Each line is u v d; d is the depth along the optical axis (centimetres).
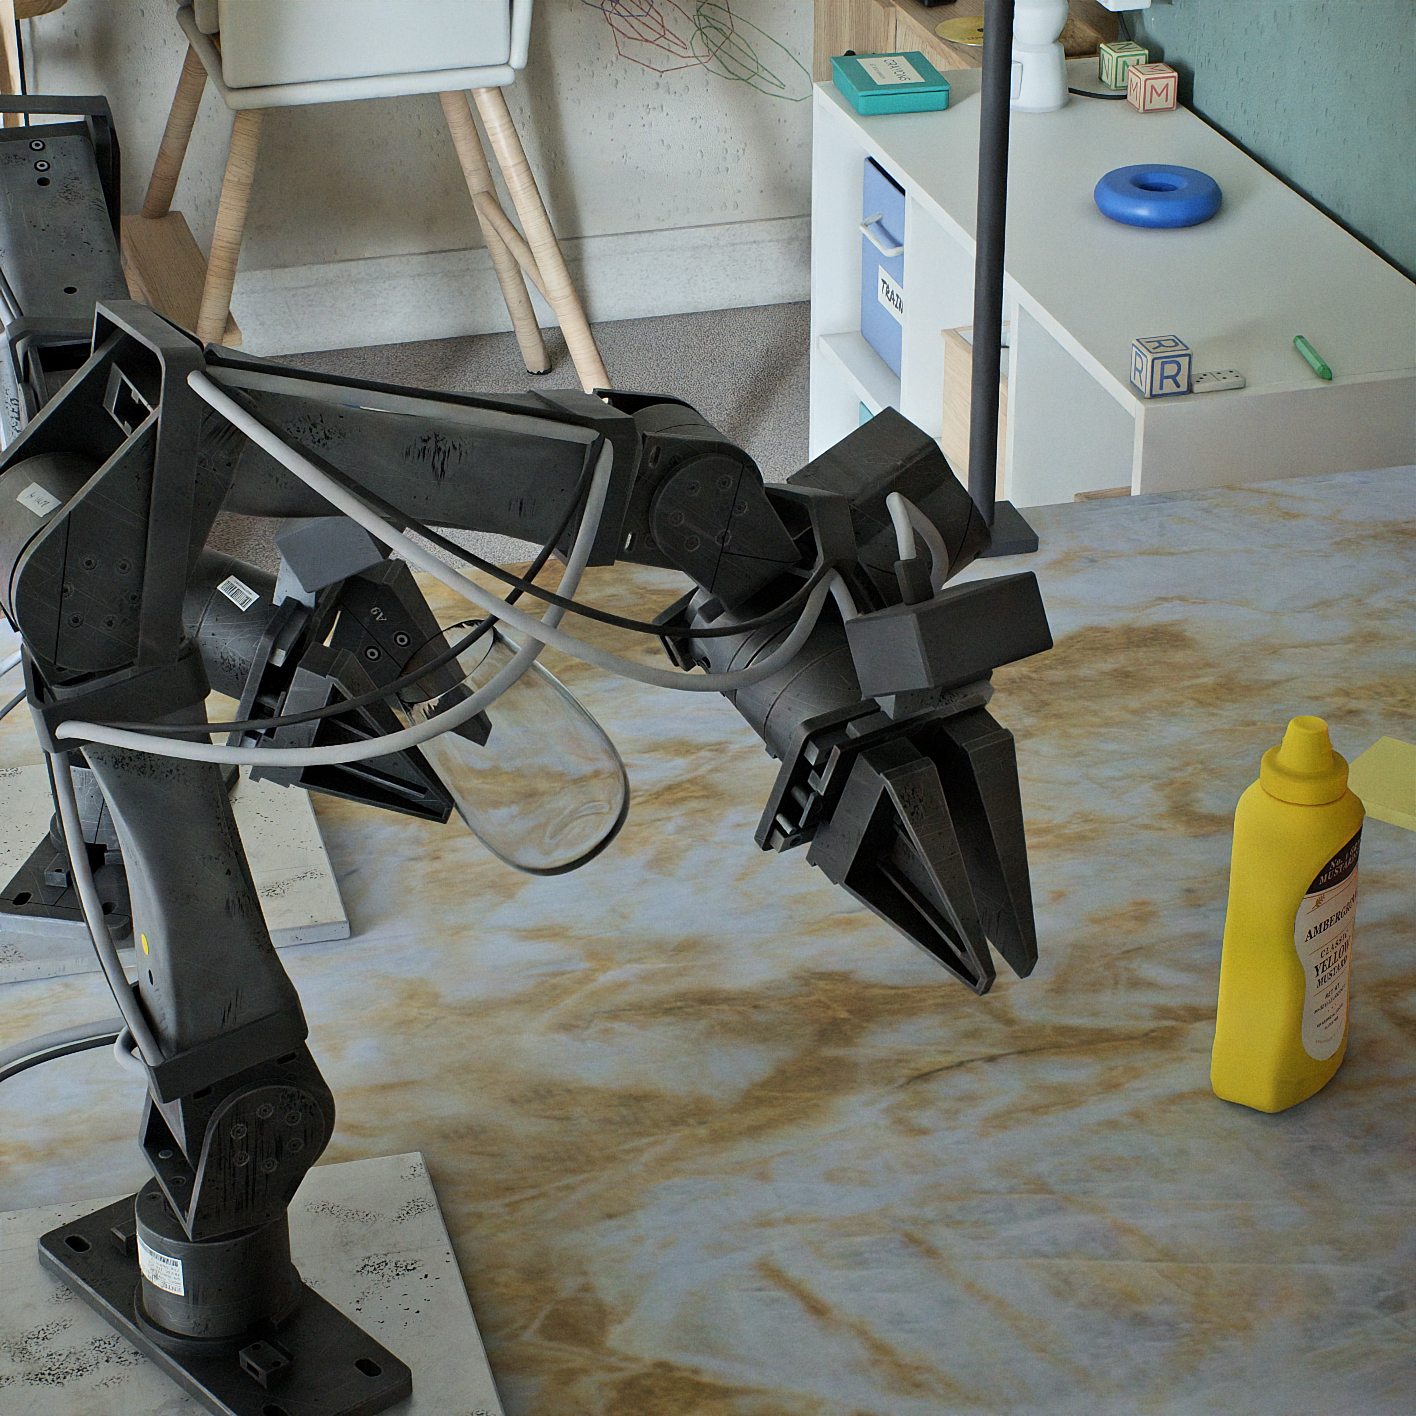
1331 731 204.2
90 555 130.8
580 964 181.5
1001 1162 165.6
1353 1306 155.8
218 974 141.6
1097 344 301.8
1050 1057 173.6
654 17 461.8
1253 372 296.0
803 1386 150.9
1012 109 359.6
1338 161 330.6
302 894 185.6
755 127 472.5
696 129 470.3
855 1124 168.5
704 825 194.5
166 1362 149.5
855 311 379.3
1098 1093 170.8
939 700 144.6
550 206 469.5
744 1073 172.4
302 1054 145.3
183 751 130.1
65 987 179.7
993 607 138.2
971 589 138.5
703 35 464.7
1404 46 314.4
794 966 181.3
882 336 370.9
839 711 141.8
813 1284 157.3
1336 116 329.8
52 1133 168.0
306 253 463.1
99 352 135.6
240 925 141.1
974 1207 162.4
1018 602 139.0
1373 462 297.9
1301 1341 153.5
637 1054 174.0
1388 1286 157.0
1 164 181.2
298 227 461.2
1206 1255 159.1
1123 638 215.1
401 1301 154.3
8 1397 148.5
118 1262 155.3
